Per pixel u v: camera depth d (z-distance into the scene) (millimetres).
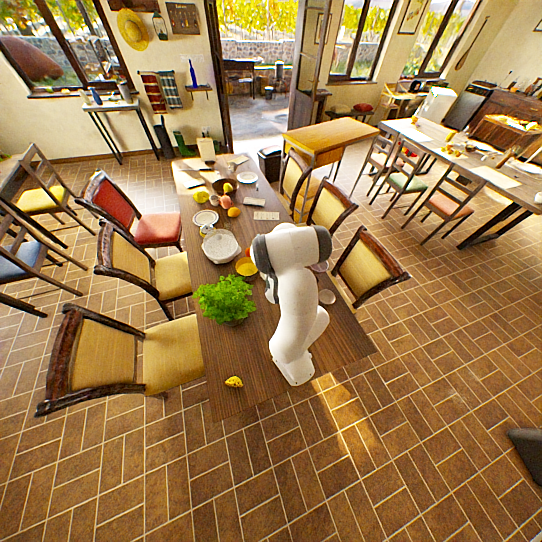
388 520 1137
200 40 2766
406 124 2899
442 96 3650
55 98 2729
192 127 3533
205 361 903
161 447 1281
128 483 1181
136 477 1197
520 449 1314
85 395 762
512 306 2014
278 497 1172
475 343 1771
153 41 2633
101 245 1075
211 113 3467
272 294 793
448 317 1912
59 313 1780
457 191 3279
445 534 1115
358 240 1294
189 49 2797
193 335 1245
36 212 1954
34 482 1169
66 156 3253
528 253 2479
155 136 3451
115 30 2465
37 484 1164
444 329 1838
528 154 3841
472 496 1207
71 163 3312
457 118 4710
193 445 1293
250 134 4329
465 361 1676
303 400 1464
